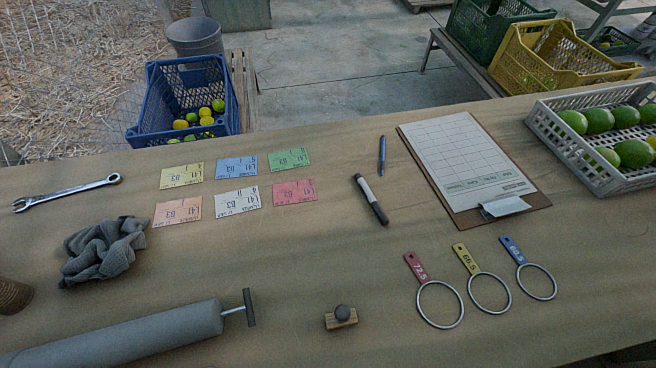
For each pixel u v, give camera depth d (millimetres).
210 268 520
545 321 469
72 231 564
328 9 3132
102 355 392
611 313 476
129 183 635
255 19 2765
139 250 540
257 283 504
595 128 690
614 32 2293
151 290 496
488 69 1765
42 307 479
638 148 617
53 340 450
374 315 473
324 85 2297
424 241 553
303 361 434
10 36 2736
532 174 653
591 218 584
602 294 494
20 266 521
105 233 530
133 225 538
